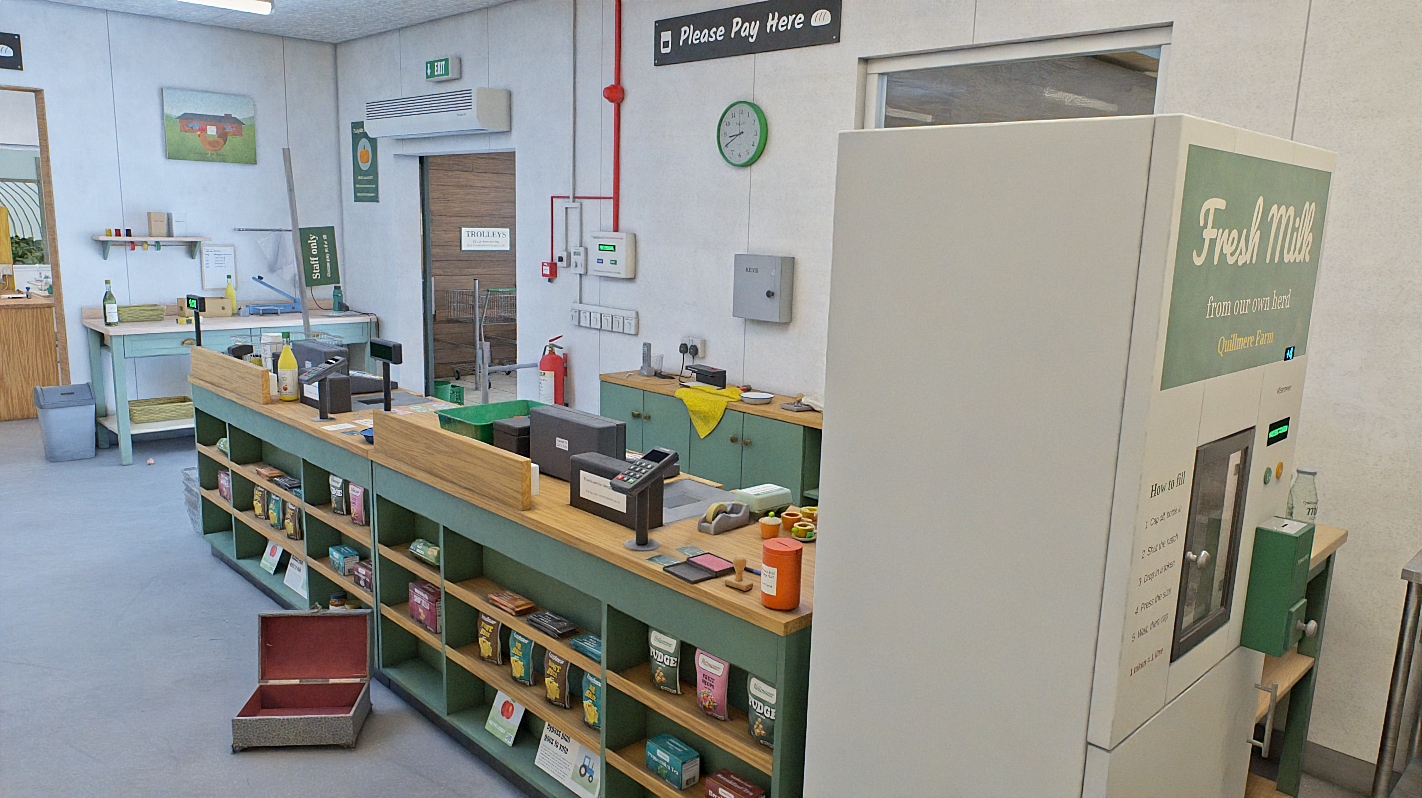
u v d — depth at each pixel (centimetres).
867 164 176.3
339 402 390.0
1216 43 313.6
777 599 206.3
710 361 496.7
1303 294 190.6
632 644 254.7
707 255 490.0
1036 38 359.3
